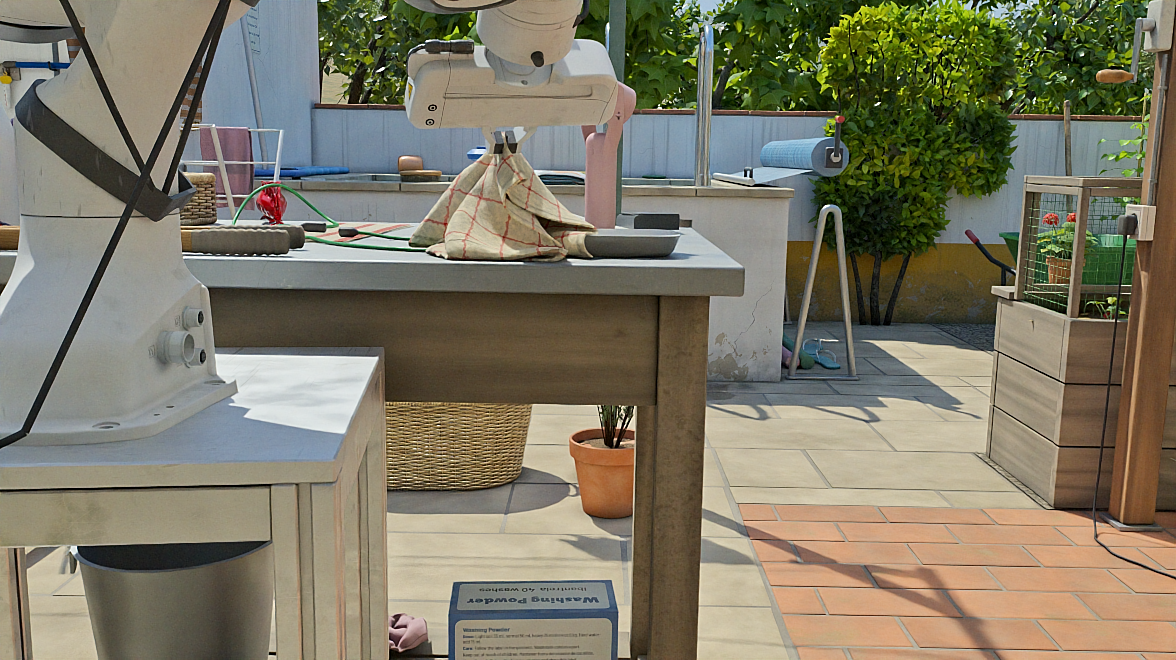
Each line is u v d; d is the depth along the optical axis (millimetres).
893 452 3359
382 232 1334
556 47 913
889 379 4470
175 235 804
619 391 1073
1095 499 2681
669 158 5891
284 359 966
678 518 1085
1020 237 3085
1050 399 2871
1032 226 3030
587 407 3892
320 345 1067
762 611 2165
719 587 2285
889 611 2175
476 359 1068
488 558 2426
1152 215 2554
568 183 4262
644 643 1578
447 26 8488
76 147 738
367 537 1035
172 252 798
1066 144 5788
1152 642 2058
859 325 5911
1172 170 2537
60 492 644
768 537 2585
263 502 659
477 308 1060
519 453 3001
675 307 1048
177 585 1240
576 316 1060
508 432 2904
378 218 4280
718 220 4275
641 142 5877
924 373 4605
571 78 965
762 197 4259
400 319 1062
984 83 5717
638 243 1072
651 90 6916
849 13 8389
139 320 733
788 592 2263
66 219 748
